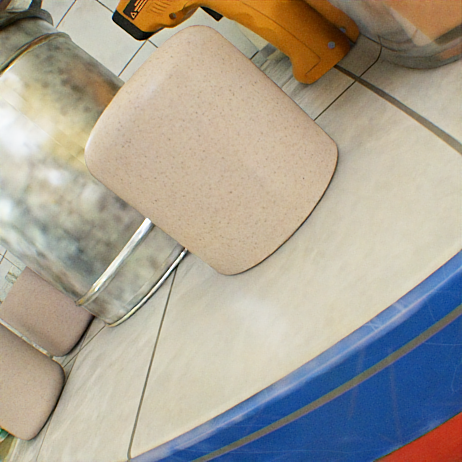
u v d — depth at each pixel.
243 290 0.145
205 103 0.124
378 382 0.090
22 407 0.238
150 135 0.124
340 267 0.106
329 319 0.096
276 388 0.095
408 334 0.081
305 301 0.109
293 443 0.106
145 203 0.143
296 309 0.110
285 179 0.135
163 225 0.152
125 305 0.243
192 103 0.123
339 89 0.207
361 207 0.116
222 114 0.126
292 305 0.113
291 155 0.136
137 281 0.234
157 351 0.173
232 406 0.104
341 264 0.107
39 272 0.248
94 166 0.138
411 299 0.079
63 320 0.325
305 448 0.108
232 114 0.127
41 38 0.214
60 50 0.224
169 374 0.147
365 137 0.144
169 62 0.120
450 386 0.092
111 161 0.131
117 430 0.150
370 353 0.085
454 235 0.078
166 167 0.129
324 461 0.113
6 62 0.194
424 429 0.104
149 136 0.124
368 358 0.086
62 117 0.210
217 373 0.121
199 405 0.116
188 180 0.131
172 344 0.165
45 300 0.320
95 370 0.235
